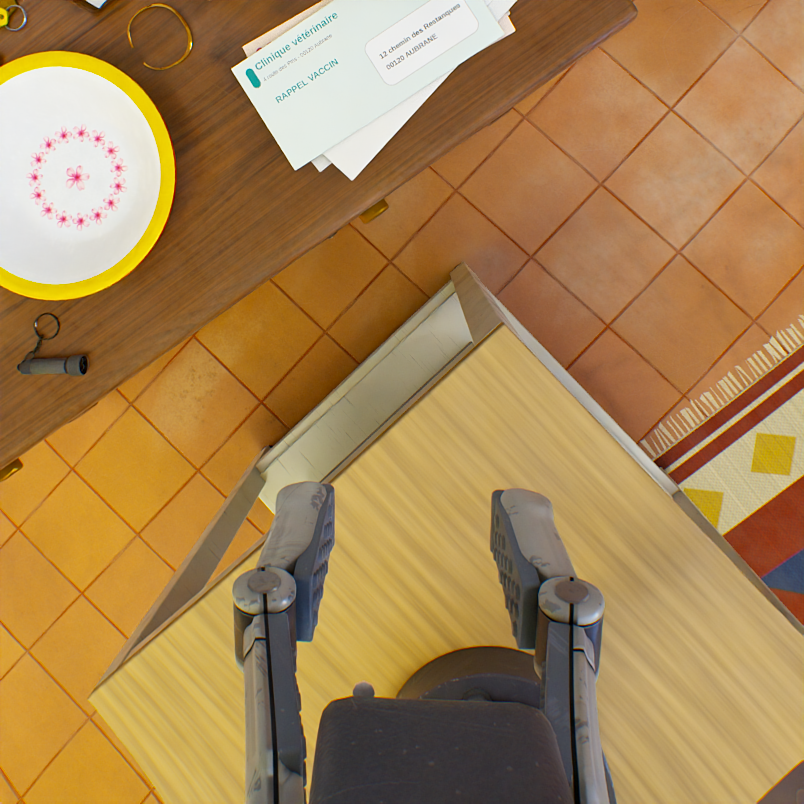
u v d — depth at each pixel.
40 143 0.667
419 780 0.059
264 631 0.119
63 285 0.620
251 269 0.648
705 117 1.389
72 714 1.514
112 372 0.661
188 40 0.653
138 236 0.617
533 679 0.622
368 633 0.681
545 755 0.062
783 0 1.375
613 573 0.656
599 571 0.658
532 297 1.420
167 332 0.656
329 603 0.685
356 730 0.064
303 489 0.164
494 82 0.627
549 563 0.136
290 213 0.645
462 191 1.439
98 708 0.710
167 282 0.657
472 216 1.436
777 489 1.358
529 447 0.667
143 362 0.659
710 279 1.384
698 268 1.387
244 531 1.477
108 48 0.667
